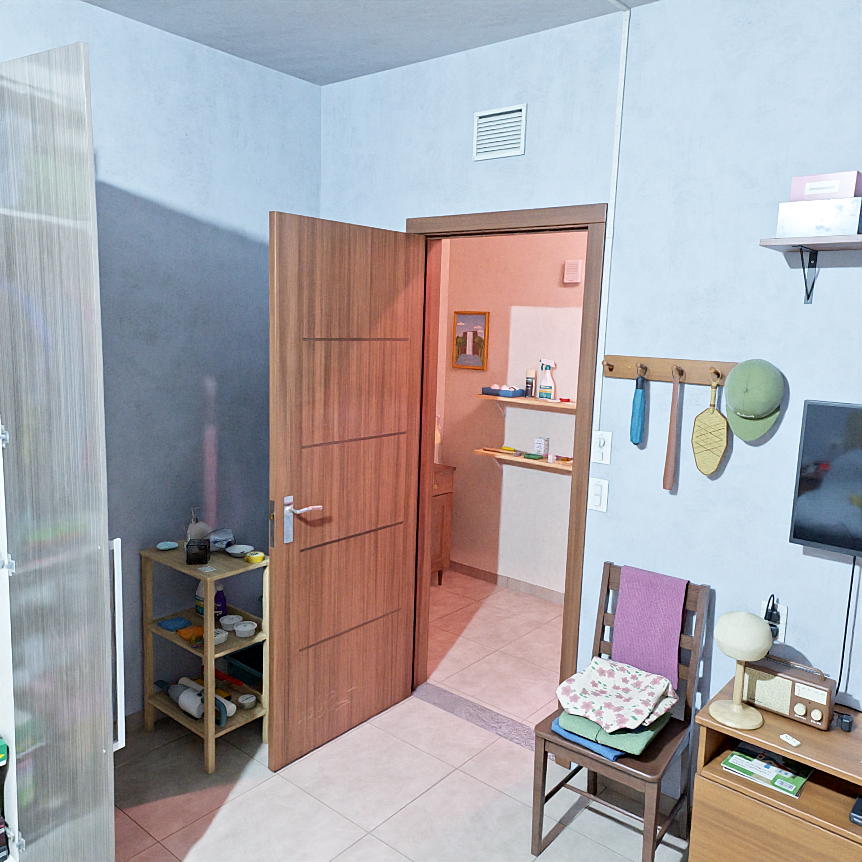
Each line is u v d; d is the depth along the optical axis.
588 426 2.770
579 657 2.906
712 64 2.389
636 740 2.233
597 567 2.817
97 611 1.911
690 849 2.274
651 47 2.506
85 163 1.734
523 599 4.750
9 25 2.500
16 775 2.230
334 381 2.872
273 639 2.806
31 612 2.090
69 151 1.762
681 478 2.576
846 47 2.158
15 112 1.864
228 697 3.113
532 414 4.698
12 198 1.916
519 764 2.999
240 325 3.317
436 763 2.985
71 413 1.880
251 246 3.311
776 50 2.271
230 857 2.451
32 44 2.557
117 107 2.794
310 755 3.014
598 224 2.669
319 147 3.537
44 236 1.858
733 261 2.401
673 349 2.551
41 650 2.082
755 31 2.302
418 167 3.180
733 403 2.316
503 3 2.527
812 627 2.358
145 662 3.101
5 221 1.946
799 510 2.245
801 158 2.253
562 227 2.775
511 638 4.165
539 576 4.782
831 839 2.017
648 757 2.292
